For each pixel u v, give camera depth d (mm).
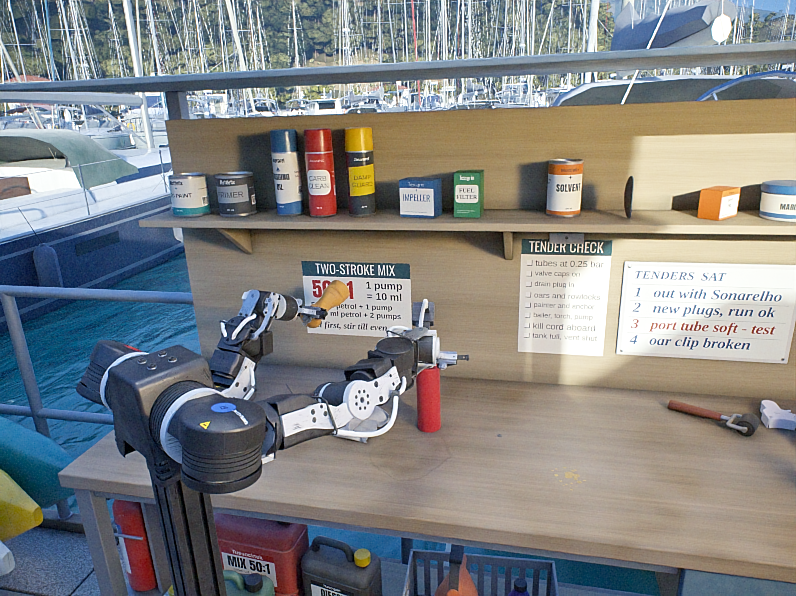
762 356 1370
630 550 969
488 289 1477
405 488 1130
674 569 996
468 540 1074
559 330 1469
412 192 1321
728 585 958
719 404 1386
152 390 772
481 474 1163
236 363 1114
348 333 1608
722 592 965
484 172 1386
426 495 1108
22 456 1910
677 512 1037
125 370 797
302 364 1675
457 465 1194
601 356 1467
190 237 1624
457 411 1401
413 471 1181
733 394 1423
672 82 5667
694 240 1329
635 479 1130
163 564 1601
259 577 1542
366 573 1586
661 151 1286
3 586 2057
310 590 1655
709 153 1266
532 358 1510
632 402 1410
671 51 829
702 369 1420
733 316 1356
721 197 1170
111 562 1322
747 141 1242
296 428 791
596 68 1139
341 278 1559
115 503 1534
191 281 1669
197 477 703
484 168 1383
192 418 703
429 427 1310
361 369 938
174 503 851
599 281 1407
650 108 1263
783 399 1399
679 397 1424
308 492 1129
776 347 1356
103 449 1301
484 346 1530
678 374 1438
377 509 1075
